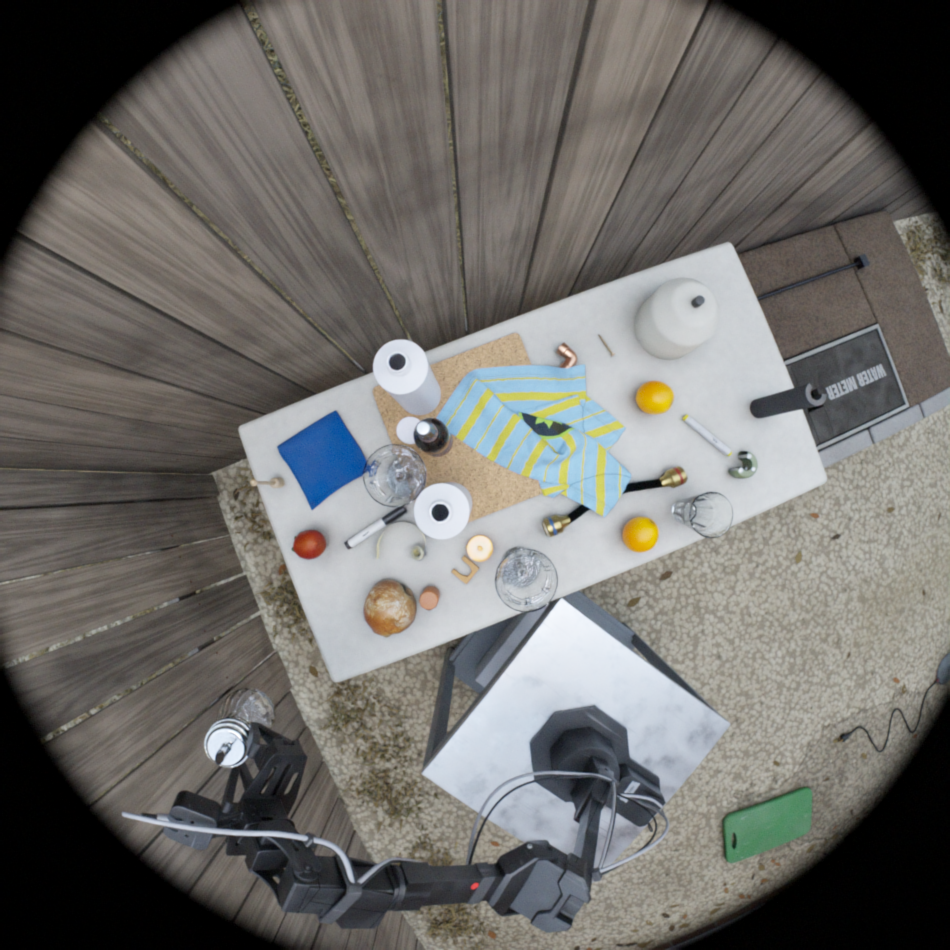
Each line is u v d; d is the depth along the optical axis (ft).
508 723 2.938
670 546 2.862
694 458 2.882
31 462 2.698
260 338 2.547
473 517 2.849
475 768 2.926
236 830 1.224
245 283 1.977
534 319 2.910
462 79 1.339
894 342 4.396
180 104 1.033
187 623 3.834
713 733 2.938
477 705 2.946
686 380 2.900
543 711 2.942
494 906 1.528
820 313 4.401
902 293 4.418
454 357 2.884
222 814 1.285
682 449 2.884
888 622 5.251
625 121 1.824
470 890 1.477
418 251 2.322
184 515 4.394
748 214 3.497
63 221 1.173
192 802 1.233
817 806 5.158
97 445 2.979
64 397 2.155
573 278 3.559
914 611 5.256
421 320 3.246
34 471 2.773
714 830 5.151
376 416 2.885
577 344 2.906
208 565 4.475
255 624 4.892
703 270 2.927
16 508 2.688
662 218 3.007
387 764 5.176
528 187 2.103
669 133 2.015
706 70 1.612
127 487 3.706
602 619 4.754
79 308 1.604
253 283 2.004
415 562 2.853
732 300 2.921
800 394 2.382
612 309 2.915
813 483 2.879
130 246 1.441
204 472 5.013
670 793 2.922
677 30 1.348
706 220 3.317
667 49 1.443
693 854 5.138
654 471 2.879
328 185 1.611
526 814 2.915
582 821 2.213
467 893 1.474
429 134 1.541
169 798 2.793
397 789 5.165
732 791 5.171
